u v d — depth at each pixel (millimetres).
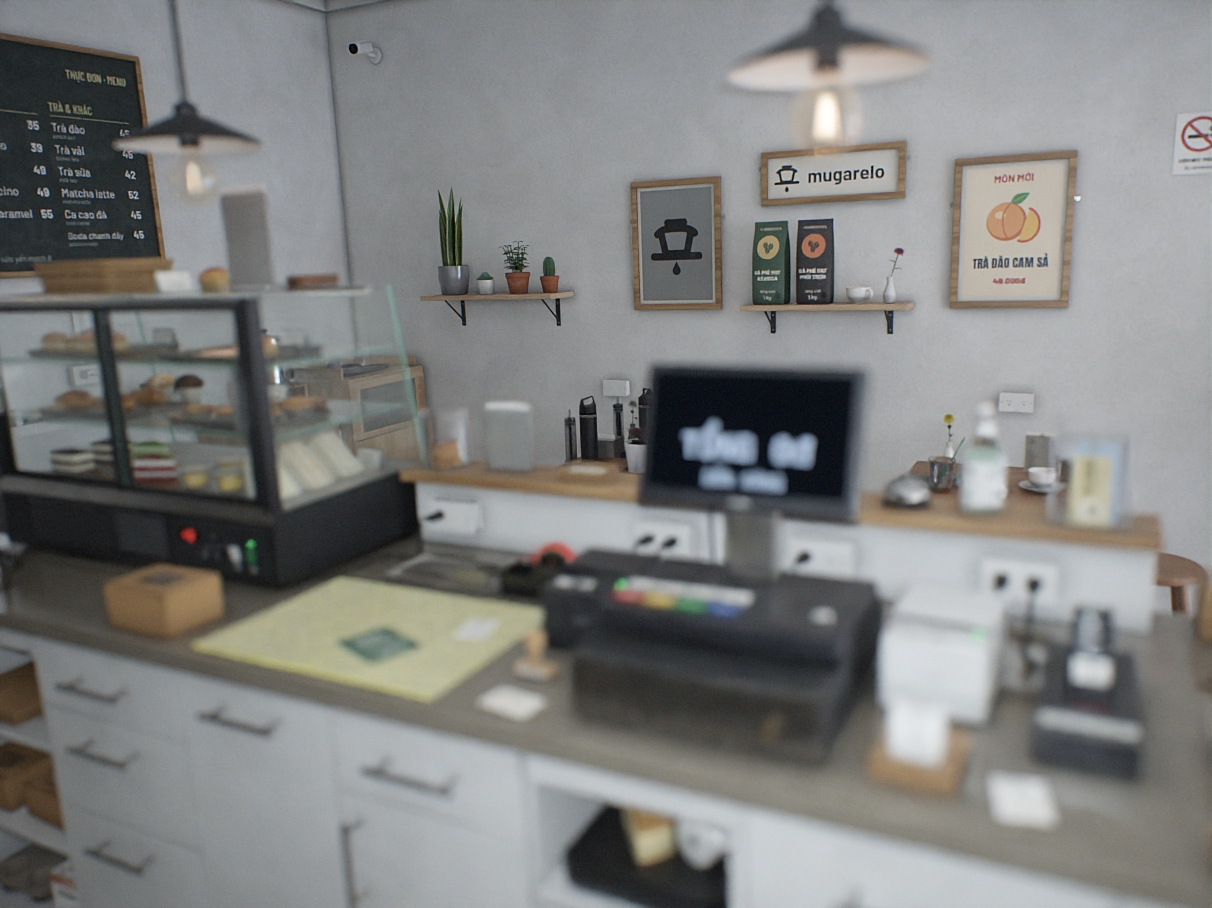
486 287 4456
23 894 2276
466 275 4547
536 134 4355
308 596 1894
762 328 4059
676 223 4127
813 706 1196
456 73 4479
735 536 1484
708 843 1393
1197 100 3211
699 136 4012
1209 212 3259
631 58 4077
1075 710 1235
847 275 3853
